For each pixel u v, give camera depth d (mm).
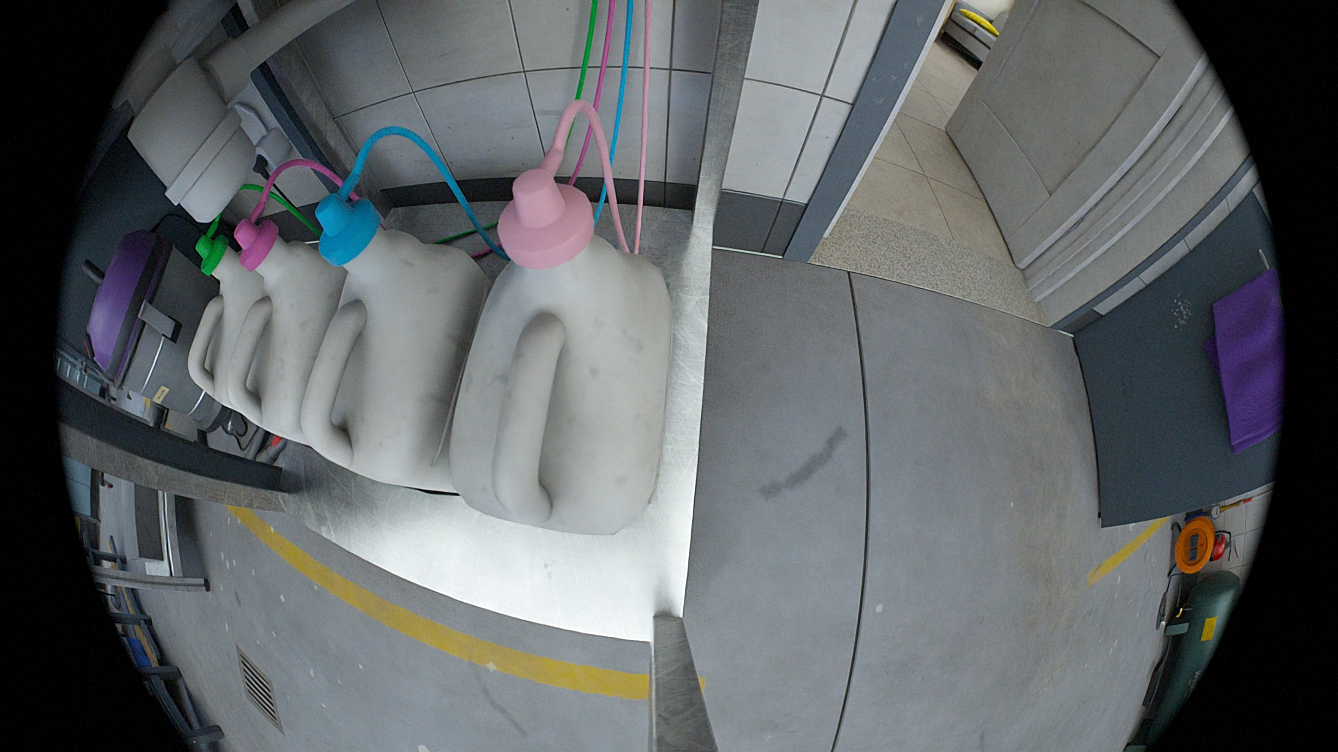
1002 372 616
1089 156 388
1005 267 750
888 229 743
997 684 340
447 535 350
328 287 218
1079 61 289
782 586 461
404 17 237
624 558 359
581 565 353
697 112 413
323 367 152
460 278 226
